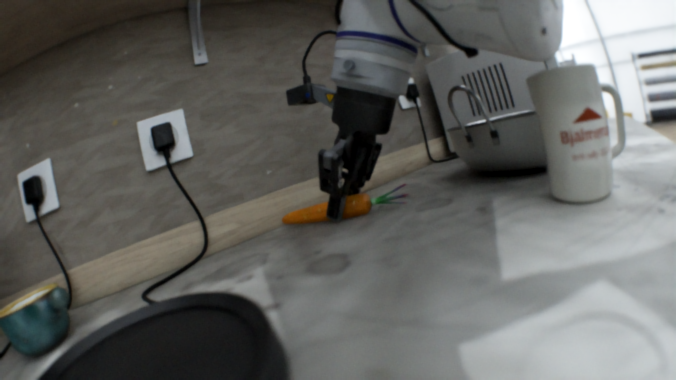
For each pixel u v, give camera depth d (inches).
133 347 4.29
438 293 5.11
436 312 4.52
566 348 2.22
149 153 12.99
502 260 5.27
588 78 4.53
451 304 4.57
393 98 11.02
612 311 2.13
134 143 12.72
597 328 2.11
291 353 4.52
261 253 12.22
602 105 4.63
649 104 106.34
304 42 19.20
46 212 8.84
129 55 12.01
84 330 6.40
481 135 11.32
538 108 6.52
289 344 4.84
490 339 3.24
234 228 15.45
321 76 19.99
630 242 3.03
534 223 6.21
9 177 7.02
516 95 17.88
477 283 4.87
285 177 18.25
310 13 19.53
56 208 9.34
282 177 18.13
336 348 4.39
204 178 15.26
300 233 13.98
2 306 5.24
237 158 16.45
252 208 16.12
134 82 12.45
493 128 10.37
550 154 6.59
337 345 4.47
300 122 18.95
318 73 19.85
